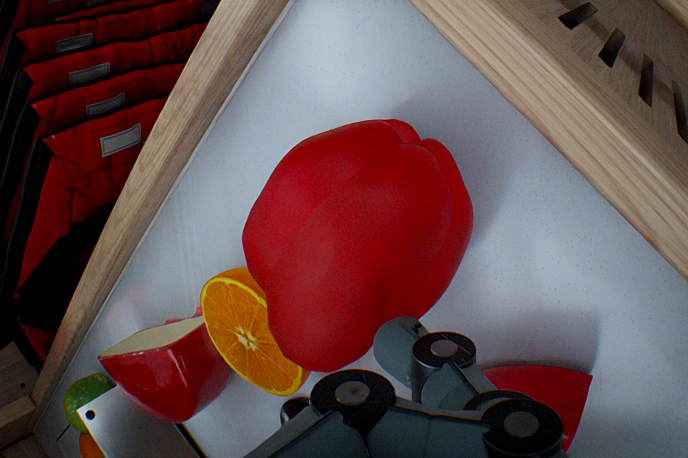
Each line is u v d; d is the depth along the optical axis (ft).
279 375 0.691
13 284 1.183
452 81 0.628
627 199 0.466
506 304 0.604
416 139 0.586
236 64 0.769
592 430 0.544
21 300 1.219
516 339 0.598
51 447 1.896
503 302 0.606
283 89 0.770
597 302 0.543
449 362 0.340
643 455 0.506
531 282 0.586
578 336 0.555
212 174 0.874
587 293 0.550
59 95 1.459
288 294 0.474
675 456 0.484
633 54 0.898
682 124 0.753
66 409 1.116
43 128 1.370
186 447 1.022
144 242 1.025
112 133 1.540
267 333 0.690
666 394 0.496
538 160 0.577
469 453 0.197
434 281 0.504
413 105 0.658
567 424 0.451
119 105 1.694
